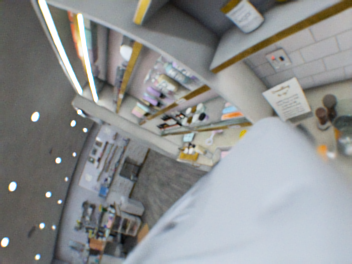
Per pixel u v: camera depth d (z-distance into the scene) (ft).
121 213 10.368
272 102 1.571
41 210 6.323
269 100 1.565
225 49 1.226
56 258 11.810
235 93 1.602
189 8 1.320
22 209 3.757
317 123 1.215
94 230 11.422
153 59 2.562
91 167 16.248
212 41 1.518
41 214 6.389
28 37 1.673
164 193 10.052
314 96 1.360
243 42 0.967
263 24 0.785
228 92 1.547
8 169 2.597
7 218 2.579
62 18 1.261
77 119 9.282
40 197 5.909
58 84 4.318
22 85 2.293
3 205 2.379
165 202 9.333
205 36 1.475
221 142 3.675
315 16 0.385
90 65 2.636
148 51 2.367
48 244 8.879
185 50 1.329
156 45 1.193
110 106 4.430
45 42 2.321
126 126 4.701
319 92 1.291
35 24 1.630
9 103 2.039
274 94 1.447
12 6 0.876
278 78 1.699
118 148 17.969
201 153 4.019
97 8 0.927
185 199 0.219
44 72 3.030
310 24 0.446
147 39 1.155
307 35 0.873
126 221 10.840
